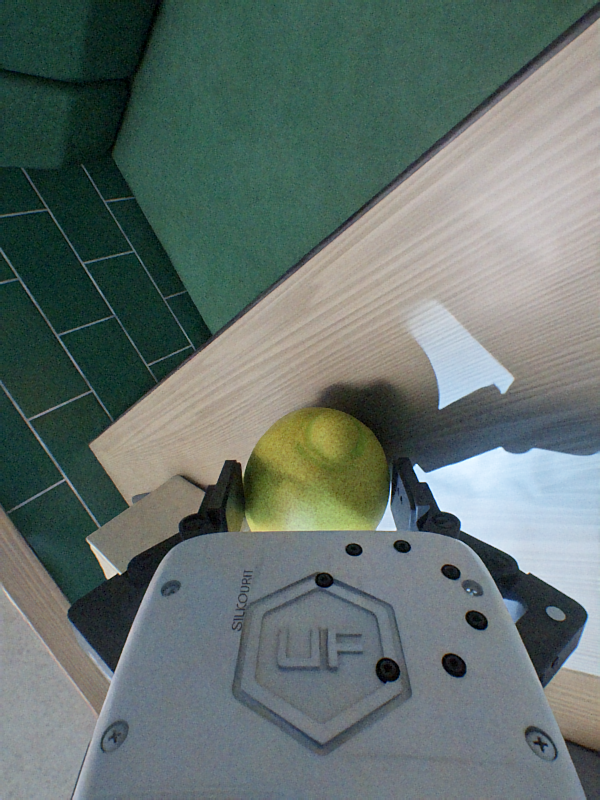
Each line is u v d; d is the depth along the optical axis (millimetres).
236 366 266
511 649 91
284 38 428
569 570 177
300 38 417
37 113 546
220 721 78
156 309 731
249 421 287
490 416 167
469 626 96
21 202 635
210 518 161
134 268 724
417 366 178
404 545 119
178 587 112
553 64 108
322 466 169
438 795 67
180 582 111
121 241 722
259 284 614
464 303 152
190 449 376
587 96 106
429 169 138
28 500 546
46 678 519
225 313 700
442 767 70
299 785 68
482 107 122
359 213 163
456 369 167
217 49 487
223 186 576
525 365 148
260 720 78
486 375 160
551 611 121
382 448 196
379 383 196
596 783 204
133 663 92
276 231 548
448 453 189
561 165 116
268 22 432
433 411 183
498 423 166
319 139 451
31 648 517
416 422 193
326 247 179
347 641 93
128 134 664
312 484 168
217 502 162
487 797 67
